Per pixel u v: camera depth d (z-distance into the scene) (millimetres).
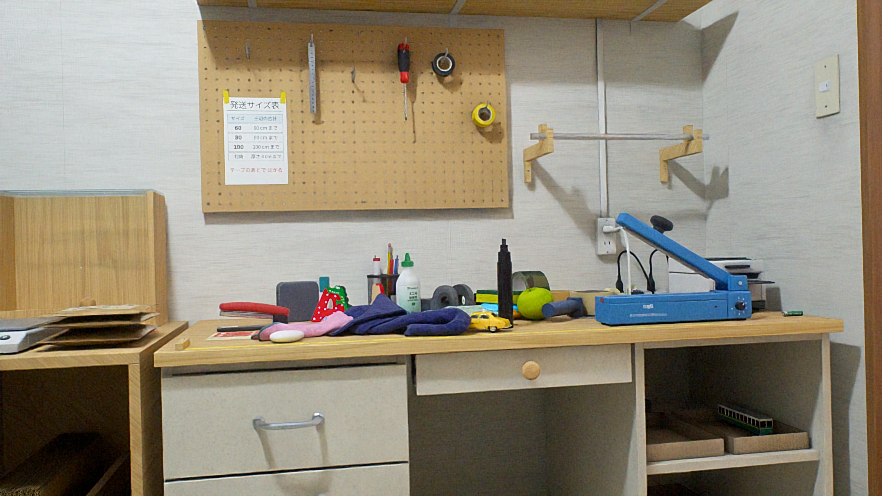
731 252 1967
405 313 1460
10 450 1743
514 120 1985
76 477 1492
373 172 1888
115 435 1786
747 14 1872
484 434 1967
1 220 1658
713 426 1745
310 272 1884
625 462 1499
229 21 1823
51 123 1772
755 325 1453
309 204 1858
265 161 1838
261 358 1279
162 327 1667
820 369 1526
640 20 2048
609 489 1581
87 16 1788
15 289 1730
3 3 1754
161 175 1818
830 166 1596
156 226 1687
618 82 2040
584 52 2022
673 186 2070
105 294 1768
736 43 1922
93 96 1790
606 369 1417
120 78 1802
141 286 1783
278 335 1319
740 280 1519
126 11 1805
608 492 1586
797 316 1567
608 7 1928
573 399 1776
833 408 1605
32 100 1765
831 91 1578
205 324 1712
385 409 1334
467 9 1916
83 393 1773
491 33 1946
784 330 1465
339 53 1873
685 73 2078
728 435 1537
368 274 1911
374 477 1330
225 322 1749
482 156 1941
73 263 1755
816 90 1623
